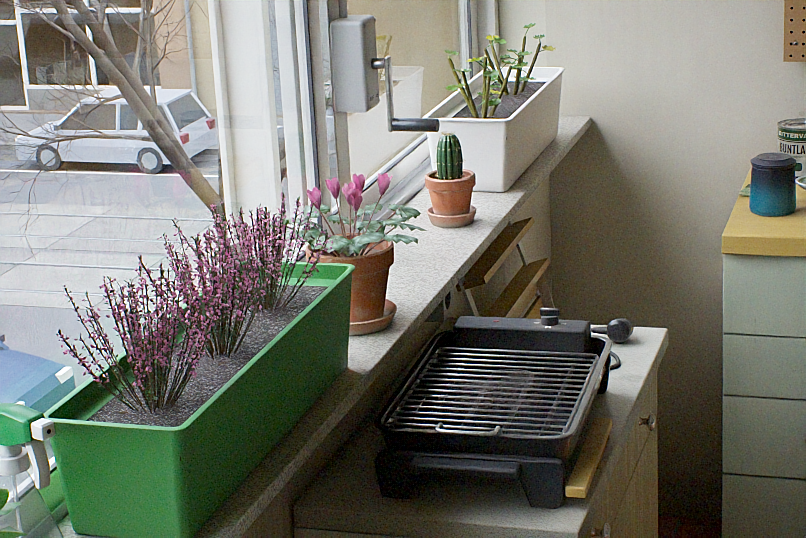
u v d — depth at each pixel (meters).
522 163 3.286
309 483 2.398
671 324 3.879
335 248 2.351
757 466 3.384
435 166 3.199
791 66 3.622
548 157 3.429
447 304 2.925
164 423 1.862
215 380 1.981
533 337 2.594
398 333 2.460
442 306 2.880
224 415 1.896
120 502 1.837
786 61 3.598
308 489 2.370
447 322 3.015
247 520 1.911
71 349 1.854
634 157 3.784
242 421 1.954
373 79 2.735
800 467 3.358
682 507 4.011
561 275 3.921
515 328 2.599
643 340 2.876
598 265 3.887
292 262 2.327
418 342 2.894
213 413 1.862
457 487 2.351
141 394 1.950
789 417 3.333
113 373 1.976
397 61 3.874
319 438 2.132
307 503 2.326
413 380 2.503
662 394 3.938
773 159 3.321
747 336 3.308
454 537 2.260
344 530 2.308
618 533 2.636
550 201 3.874
